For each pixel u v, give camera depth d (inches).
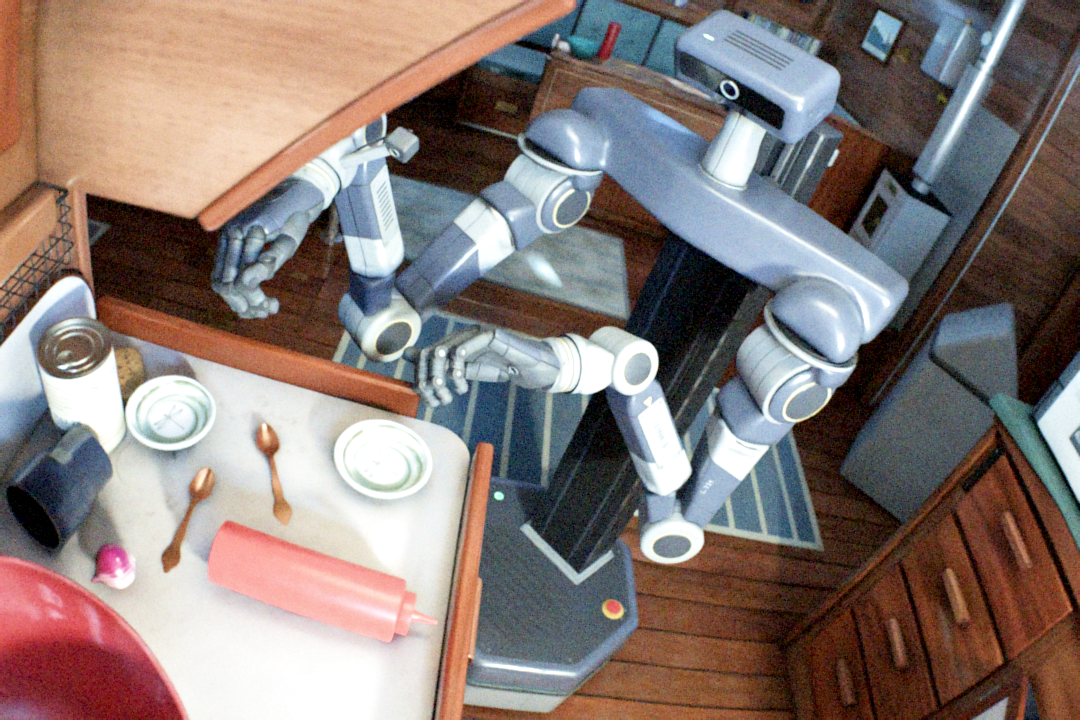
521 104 139.79
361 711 18.44
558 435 83.16
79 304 22.84
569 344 29.14
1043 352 101.72
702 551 76.26
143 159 8.72
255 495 22.95
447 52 7.93
